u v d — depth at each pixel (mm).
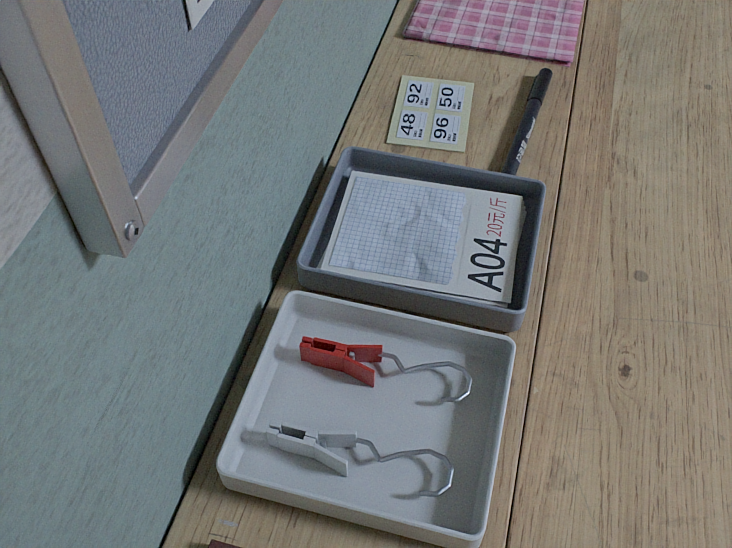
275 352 465
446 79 649
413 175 563
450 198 539
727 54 672
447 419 440
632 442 435
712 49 677
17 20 187
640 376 462
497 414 438
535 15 703
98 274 279
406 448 428
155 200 275
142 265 313
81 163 226
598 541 399
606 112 621
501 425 414
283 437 413
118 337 305
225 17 314
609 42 683
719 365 467
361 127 609
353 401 447
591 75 653
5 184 217
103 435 310
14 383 241
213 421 447
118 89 244
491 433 433
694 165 581
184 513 408
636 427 441
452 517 403
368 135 603
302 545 398
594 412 447
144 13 250
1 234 219
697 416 445
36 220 235
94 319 283
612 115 619
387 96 634
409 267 499
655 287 506
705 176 573
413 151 591
